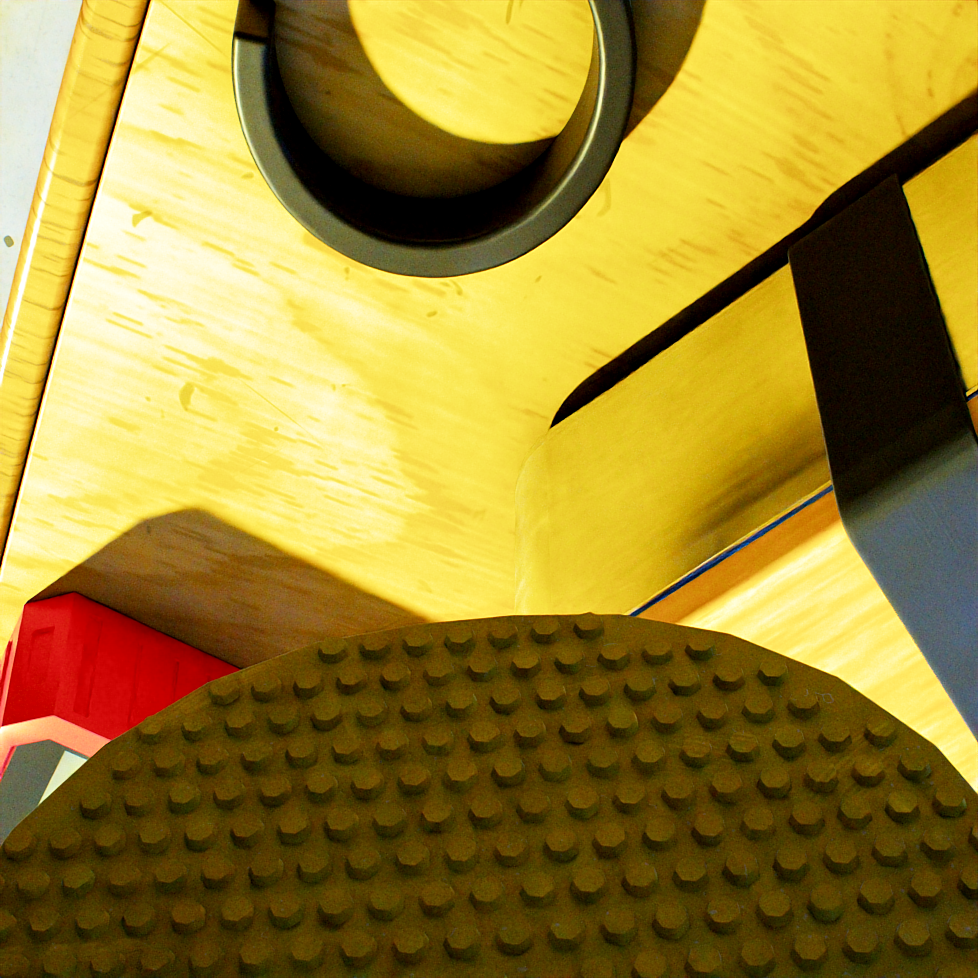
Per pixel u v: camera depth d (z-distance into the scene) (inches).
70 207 11.45
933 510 9.56
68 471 12.96
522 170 11.48
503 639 5.81
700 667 5.63
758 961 4.54
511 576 13.91
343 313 12.16
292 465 13.04
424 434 12.91
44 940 4.83
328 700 5.61
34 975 4.72
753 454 10.80
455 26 10.77
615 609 10.87
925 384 9.79
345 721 5.56
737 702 5.47
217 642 14.24
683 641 5.76
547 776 5.25
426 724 5.52
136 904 4.90
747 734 5.30
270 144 10.64
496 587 13.98
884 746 5.23
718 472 10.94
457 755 5.38
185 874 5.02
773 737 5.32
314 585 13.86
